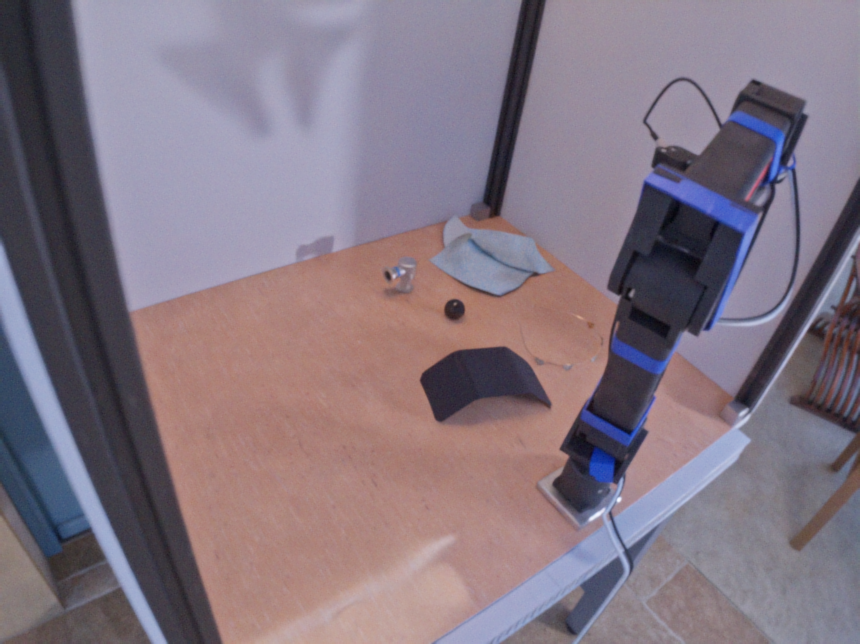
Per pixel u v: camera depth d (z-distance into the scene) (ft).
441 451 2.663
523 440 2.764
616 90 3.140
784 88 2.418
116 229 2.763
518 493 2.544
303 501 2.393
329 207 3.451
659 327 1.694
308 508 2.372
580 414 2.365
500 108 3.753
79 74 0.443
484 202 4.168
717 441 2.917
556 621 4.822
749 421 6.823
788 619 4.971
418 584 2.190
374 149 3.388
